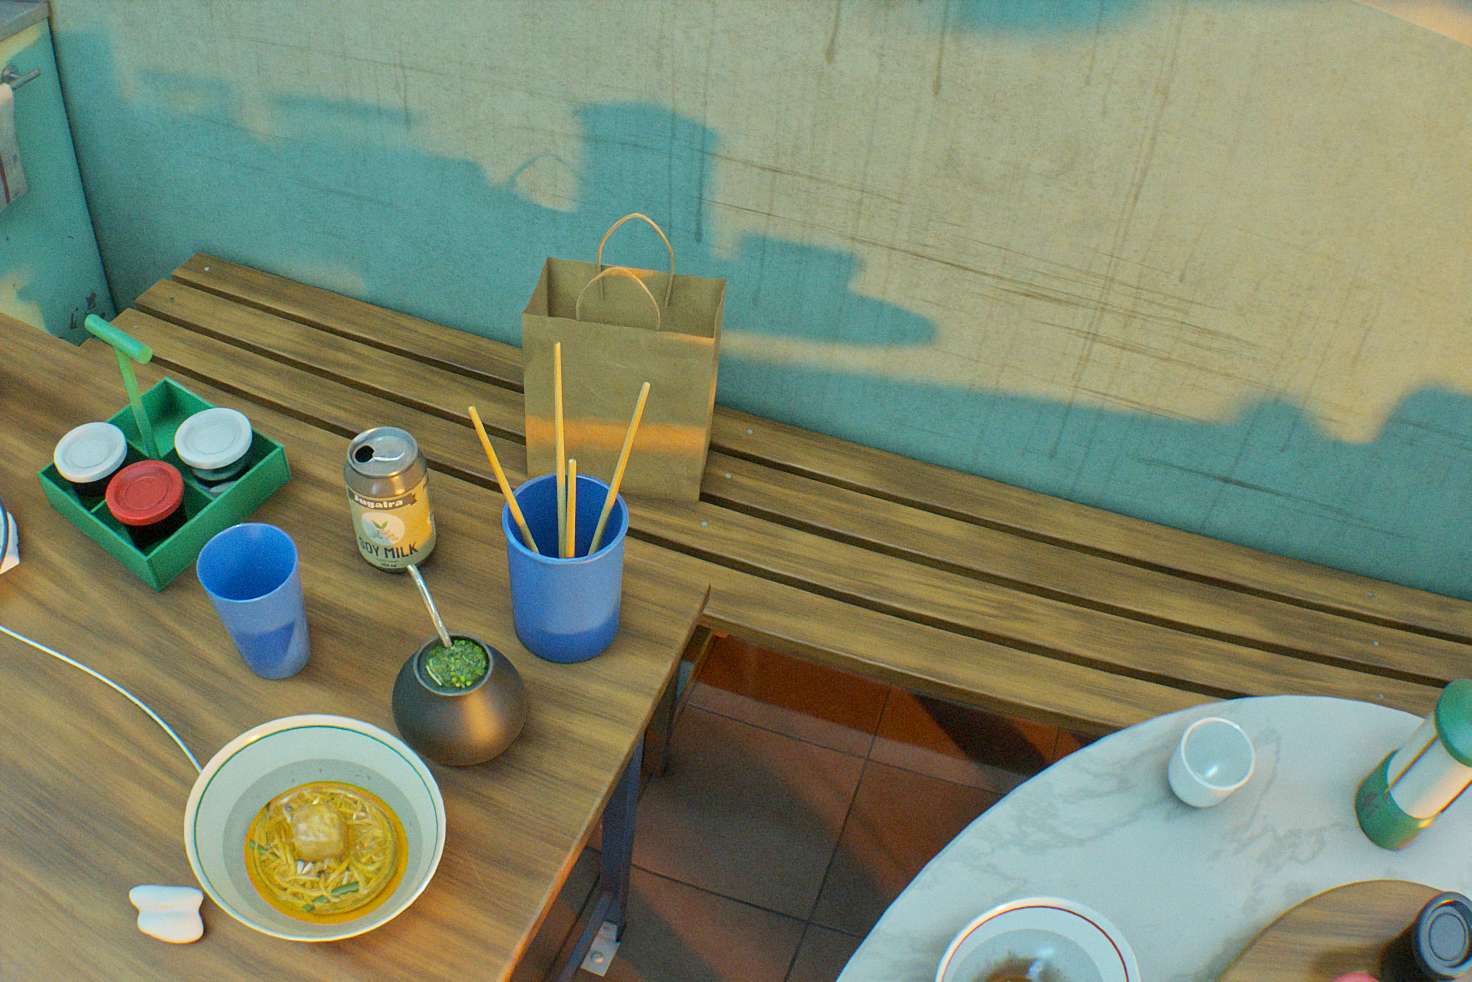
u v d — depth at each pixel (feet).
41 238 5.862
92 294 6.409
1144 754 2.255
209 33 4.996
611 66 4.210
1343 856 1.885
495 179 4.758
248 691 2.446
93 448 2.860
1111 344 3.913
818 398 4.671
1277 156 3.215
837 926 4.136
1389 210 3.080
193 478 3.037
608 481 4.413
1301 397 3.623
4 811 2.054
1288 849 1.944
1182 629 3.773
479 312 5.241
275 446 3.005
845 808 4.668
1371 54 2.848
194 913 1.878
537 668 2.555
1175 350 3.795
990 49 3.525
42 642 2.498
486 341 5.260
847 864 4.408
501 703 2.212
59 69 5.644
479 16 4.328
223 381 4.965
